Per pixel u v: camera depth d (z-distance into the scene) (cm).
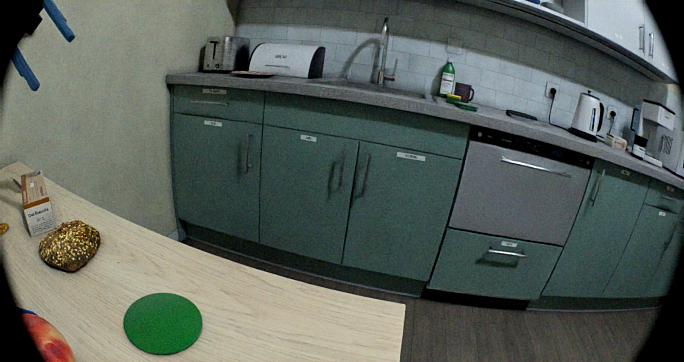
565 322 122.4
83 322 23.0
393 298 143.9
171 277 35.2
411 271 134.7
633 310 119.1
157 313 28.2
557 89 144.2
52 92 66.7
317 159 127.8
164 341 24.9
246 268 40.3
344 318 34.1
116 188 109.1
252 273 39.5
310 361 27.5
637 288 109.5
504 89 153.6
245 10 169.8
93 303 26.3
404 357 108.7
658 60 92.0
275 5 165.5
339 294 38.1
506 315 132.5
